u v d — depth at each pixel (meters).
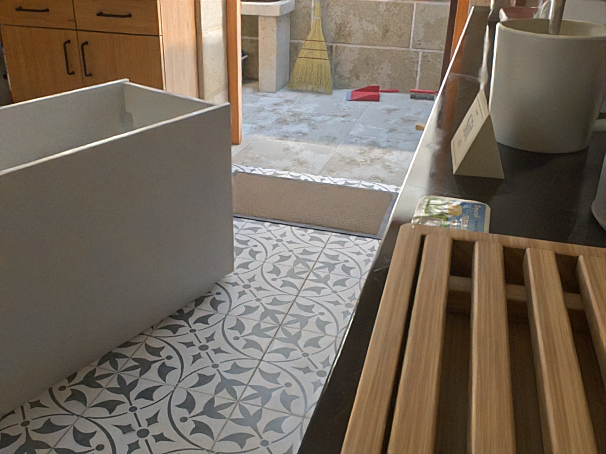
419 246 0.319
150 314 1.763
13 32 2.615
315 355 1.675
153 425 1.439
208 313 1.844
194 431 1.424
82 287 1.537
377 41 4.049
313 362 1.648
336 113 3.715
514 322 0.299
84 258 1.516
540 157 0.524
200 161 1.747
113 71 2.546
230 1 2.885
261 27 3.957
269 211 2.457
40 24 2.559
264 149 3.132
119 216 1.567
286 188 2.665
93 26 2.487
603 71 0.503
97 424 1.440
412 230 0.333
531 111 0.521
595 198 0.449
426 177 0.481
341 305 1.890
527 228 0.404
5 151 1.748
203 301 1.900
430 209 0.399
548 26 0.571
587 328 0.290
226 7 2.903
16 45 2.638
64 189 1.413
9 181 1.299
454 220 0.385
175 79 2.590
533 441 0.232
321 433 0.242
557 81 0.502
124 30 2.453
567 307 0.288
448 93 0.709
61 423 1.441
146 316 1.752
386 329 0.253
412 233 0.330
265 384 1.569
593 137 0.573
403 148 3.176
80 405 1.494
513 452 0.194
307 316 1.836
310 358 1.663
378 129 3.446
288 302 1.901
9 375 1.439
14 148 1.767
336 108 3.810
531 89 0.513
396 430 0.201
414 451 0.193
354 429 0.204
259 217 2.420
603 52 0.492
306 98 4.008
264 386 1.562
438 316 0.259
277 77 4.096
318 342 1.726
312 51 4.046
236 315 1.837
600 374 0.267
